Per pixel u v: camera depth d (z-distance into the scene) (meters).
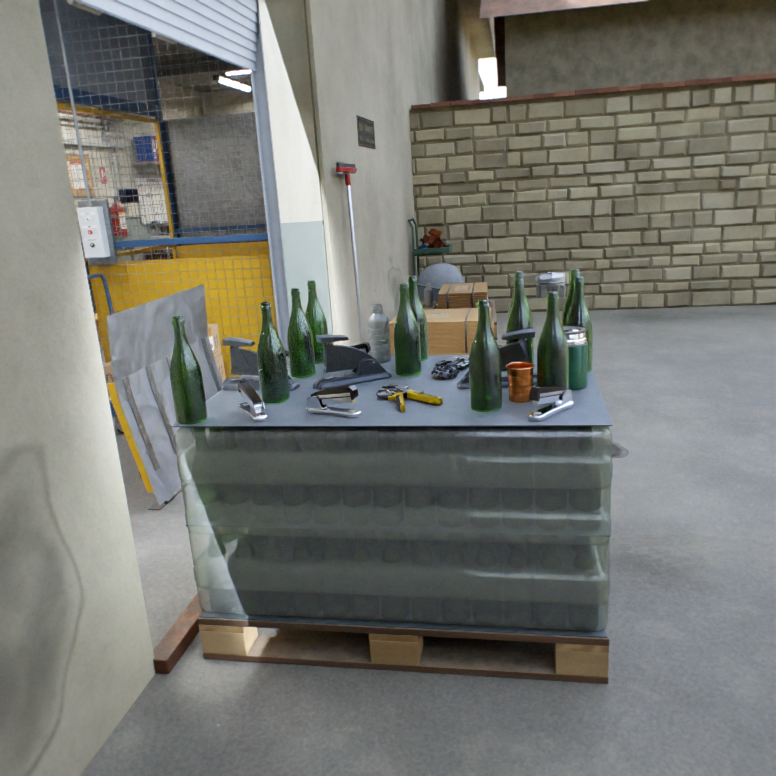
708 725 1.814
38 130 1.660
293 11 3.839
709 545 2.676
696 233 7.064
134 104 5.346
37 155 1.656
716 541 2.701
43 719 1.653
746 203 6.898
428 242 7.014
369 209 5.274
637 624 2.237
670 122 6.835
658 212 7.087
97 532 1.870
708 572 2.499
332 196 4.243
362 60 5.099
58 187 1.729
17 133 1.591
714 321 6.530
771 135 6.716
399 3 6.712
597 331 6.434
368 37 5.312
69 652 1.750
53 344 1.704
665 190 6.998
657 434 3.833
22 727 1.584
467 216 7.396
